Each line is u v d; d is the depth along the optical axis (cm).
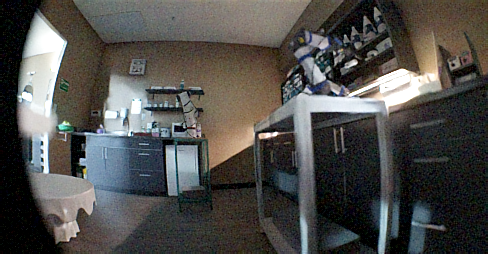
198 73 313.1
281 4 252.5
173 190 210.0
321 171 141.7
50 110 101.7
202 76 315.0
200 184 239.2
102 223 81.2
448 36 86.9
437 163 55.3
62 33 106.5
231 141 311.3
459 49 80.4
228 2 235.1
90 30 178.7
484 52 62.7
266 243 109.9
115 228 83.7
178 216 146.3
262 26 306.2
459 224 38.7
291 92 309.0
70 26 121.0
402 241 62.5
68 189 51.8
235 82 336.7
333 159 127.2
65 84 135.0
